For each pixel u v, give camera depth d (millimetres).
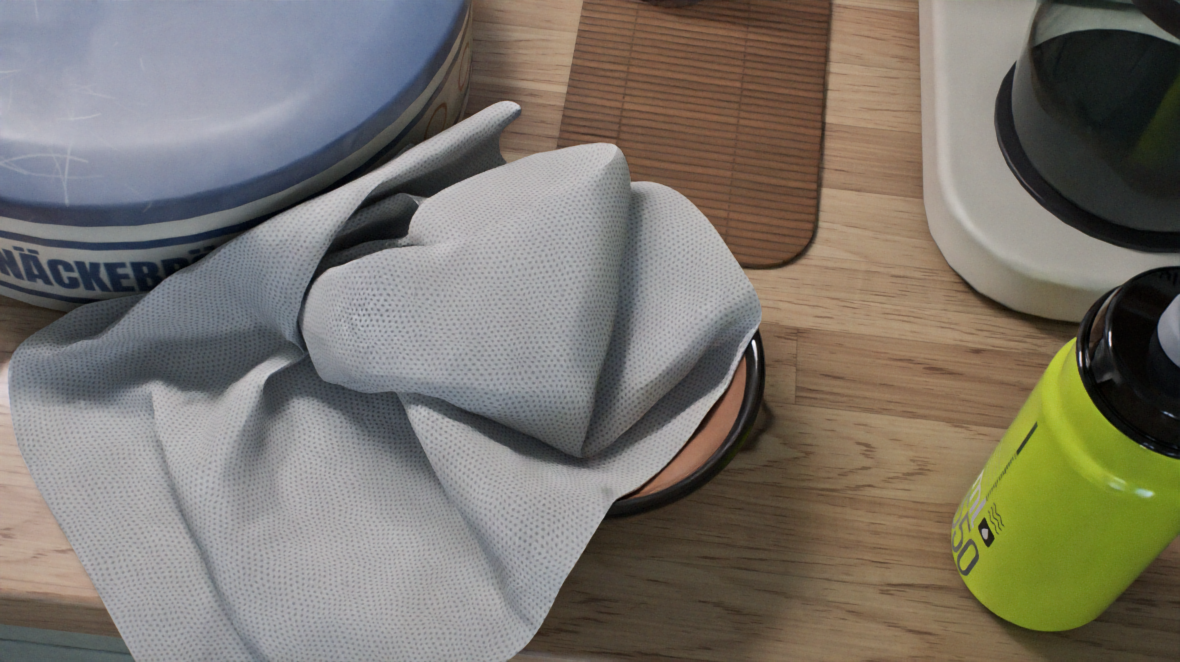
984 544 613
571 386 617
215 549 622
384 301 604
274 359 667
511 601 589
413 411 609
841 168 764
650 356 638
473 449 600
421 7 678
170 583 630
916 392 699
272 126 638
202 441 644
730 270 641
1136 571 584
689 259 652
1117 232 699
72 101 636
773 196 748
